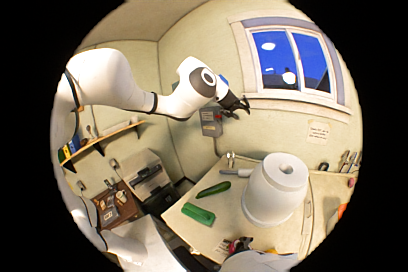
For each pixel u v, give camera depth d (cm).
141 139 99.5
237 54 43.5
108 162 63.4
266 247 10.6
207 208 33.8
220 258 11.4
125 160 79.1
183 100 21.0
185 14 37.1
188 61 19.8
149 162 74.1
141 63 75.3
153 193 72.9
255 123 57.0
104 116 56.8
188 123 100.3
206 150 98.7
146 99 19.0
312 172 29.9
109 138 64.9
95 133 49.3
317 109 24.9
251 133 61.5
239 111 61.1
